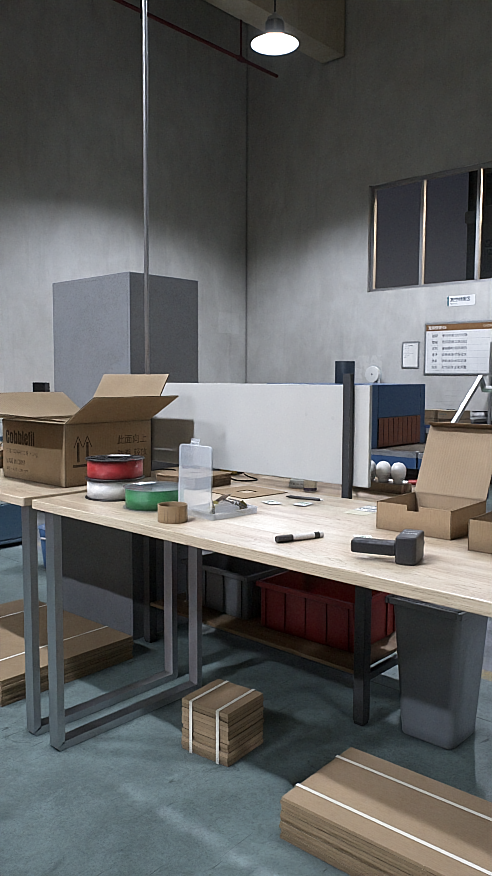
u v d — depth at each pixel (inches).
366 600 101.28
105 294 135.32
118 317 133.07
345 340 390.95
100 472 92.40
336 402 101.83
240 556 68.42
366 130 374.20
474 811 74.92
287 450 108.47
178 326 139.65
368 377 374.38
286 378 420.61
